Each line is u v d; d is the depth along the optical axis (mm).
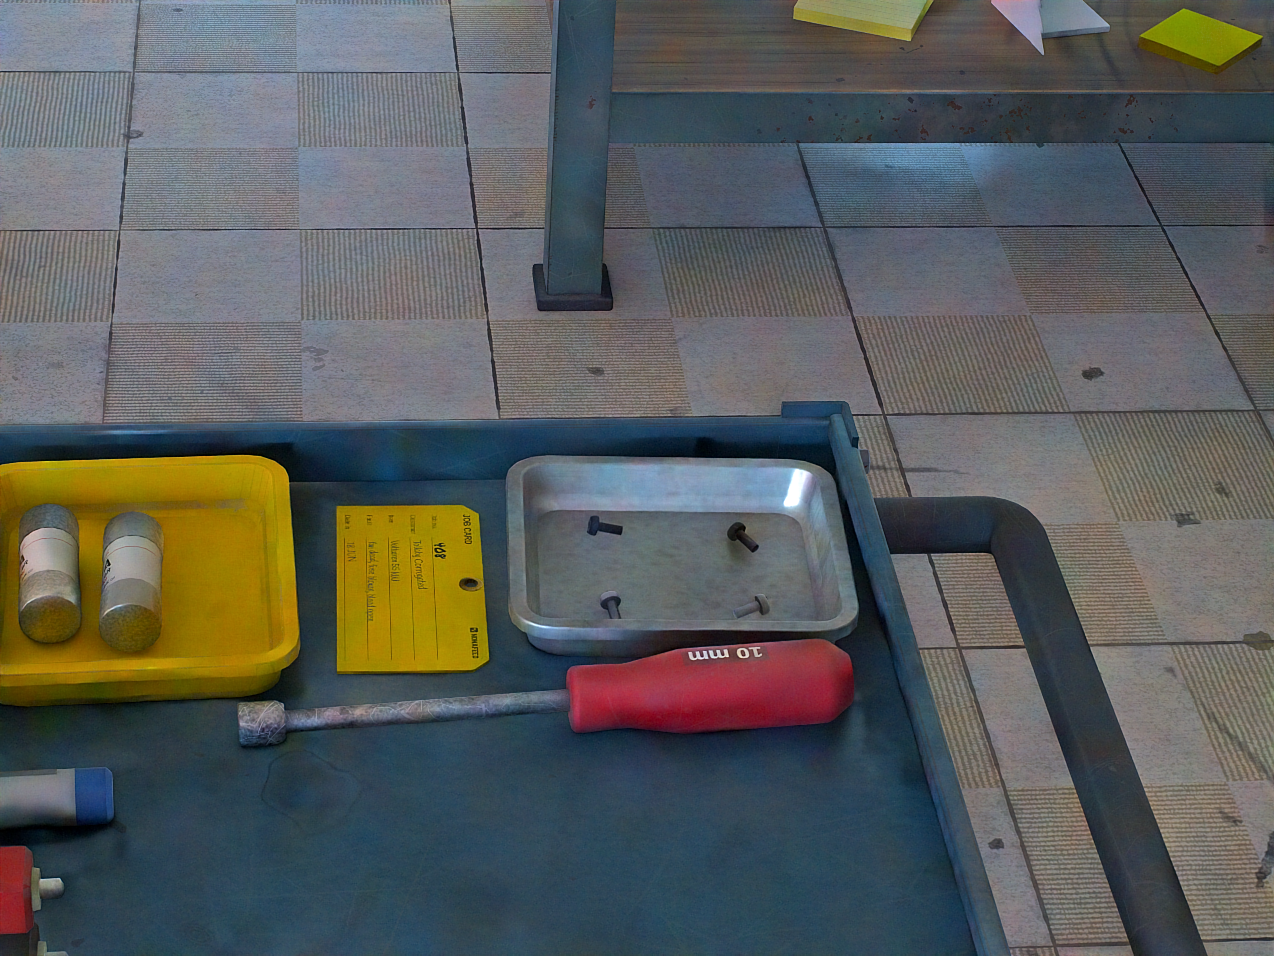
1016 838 1890
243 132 2653
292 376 2311
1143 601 2117
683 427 1147
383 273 2454
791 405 1151
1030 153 2700
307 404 2278
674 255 2505
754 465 1139
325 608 1080
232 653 1051
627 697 1014
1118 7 2507
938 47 2422
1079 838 1893
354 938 934
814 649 1024
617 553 1115
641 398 2311
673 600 1092
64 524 1075
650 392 2319
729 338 2395
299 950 928
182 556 1099
